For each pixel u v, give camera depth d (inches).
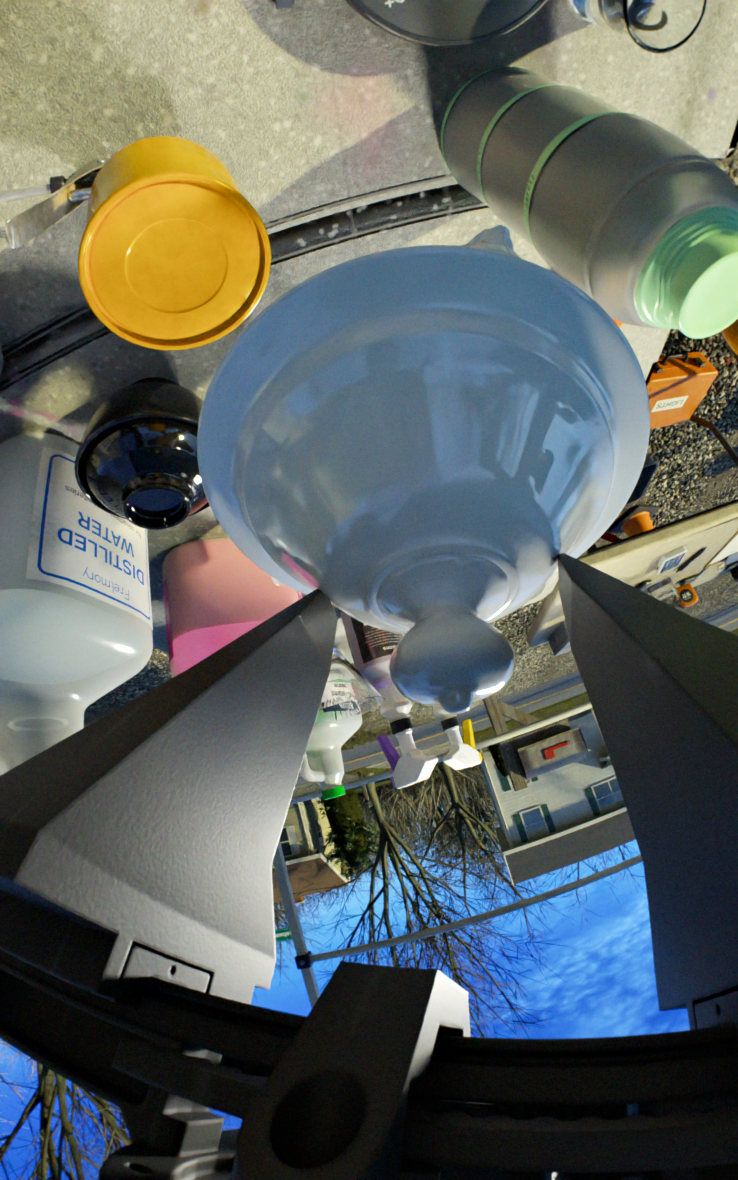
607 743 2.88
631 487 4.30
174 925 2.17
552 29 6.25
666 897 2.02
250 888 2.83
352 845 799.33
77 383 11.37
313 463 3.28
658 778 2.02
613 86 7.43
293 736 3.46
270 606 18.98
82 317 10.23
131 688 114.24
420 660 2.94
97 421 10.07
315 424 3.20
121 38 5.05
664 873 2.04
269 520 3.98
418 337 2.86
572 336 3.05
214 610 18.08
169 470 10.85
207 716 2.61
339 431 3.12
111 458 10.24
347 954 50.90
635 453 3.94
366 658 28.27
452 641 2.89
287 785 3.34
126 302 5.51
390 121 7.80
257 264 5.83
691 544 40.90
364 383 3.00
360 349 2.93
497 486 3.02
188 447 10.86
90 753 2.13
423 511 3.07
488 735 717.99
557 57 6.82
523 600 3.93
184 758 2.41
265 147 7.73
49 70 5.05
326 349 3.03
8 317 8.96
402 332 2.86
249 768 2.94
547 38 6.43
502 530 3.18
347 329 2.98
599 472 3.67
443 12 5.39
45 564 10.47
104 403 10.59
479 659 2.89
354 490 3.15
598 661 2.78
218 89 6.43
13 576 9.83
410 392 2.95
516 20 5.64
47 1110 163.38
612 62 6.90
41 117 5.71
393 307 2.89
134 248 4.93
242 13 5.29
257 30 5.62
